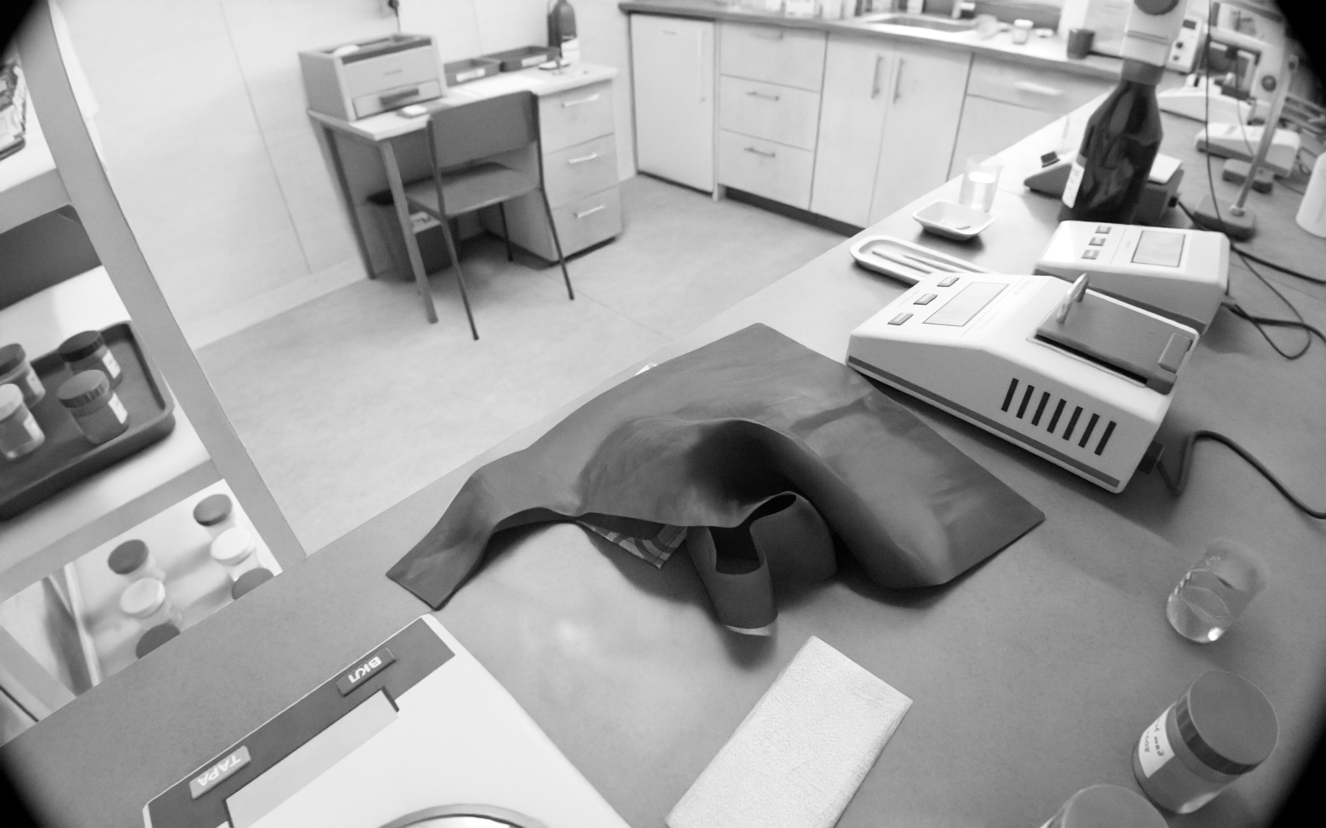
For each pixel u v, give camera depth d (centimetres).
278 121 227.6
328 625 42.4
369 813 27.2
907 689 37.7
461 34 261.8
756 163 302.0
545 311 250.9
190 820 28.1
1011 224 88.8
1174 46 179.3
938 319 57.1
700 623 41.9
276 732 32.5
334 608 43.5
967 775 33.5
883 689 37.6
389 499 175.2
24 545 55.6
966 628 40.7
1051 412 48.9
